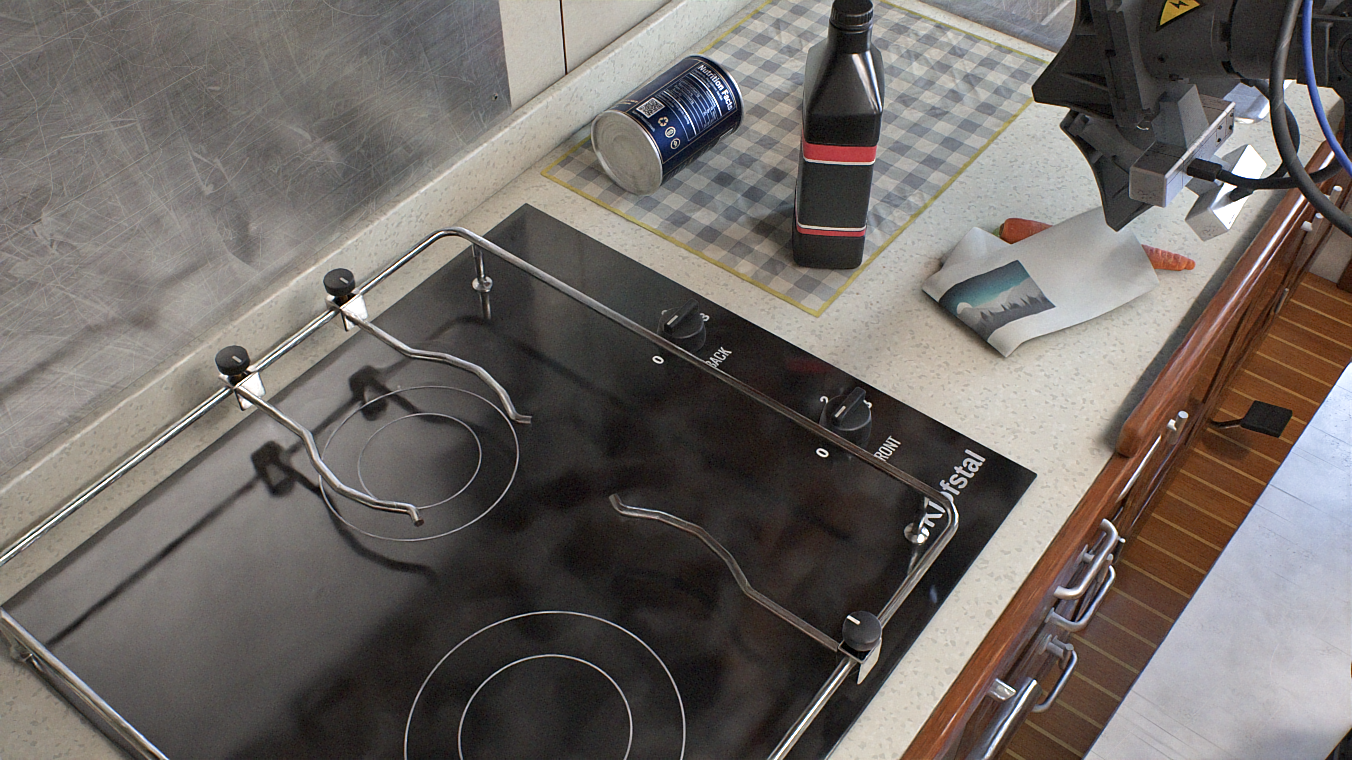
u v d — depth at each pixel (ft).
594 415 3.321
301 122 3.214
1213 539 6.665
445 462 3.219
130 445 3.199
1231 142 4.105
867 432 3.239
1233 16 2.350
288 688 2.803
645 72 4.299
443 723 2.747
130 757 2.698
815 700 2.580
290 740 2.722
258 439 3.270
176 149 2.944
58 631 2.898
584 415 3.322
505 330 3.526
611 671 2.829
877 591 2.965
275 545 3.053
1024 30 4.507
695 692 2.795
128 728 2.542
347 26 3.190
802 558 3.026
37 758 2.717
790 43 4.474
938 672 2.848
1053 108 4.226
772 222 3.846
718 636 2.887
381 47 3.317
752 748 2.708
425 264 3.731
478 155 3.784
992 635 2.904
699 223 3.845
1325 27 2.122
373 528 3.086
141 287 3.046
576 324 3.541
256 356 3.416
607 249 3.744
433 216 3.746
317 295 3.499
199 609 2.936
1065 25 5.548
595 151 3.925
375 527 3.088
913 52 4.436
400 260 3.448
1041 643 4.925
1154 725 2.890
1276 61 2.043
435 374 3.418
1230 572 3.161
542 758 2.694
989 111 4.211
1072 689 6.094
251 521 3.100
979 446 3.251
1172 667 2.988
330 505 3.129
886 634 2.890
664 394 3.369
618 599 2.952
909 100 4.252
